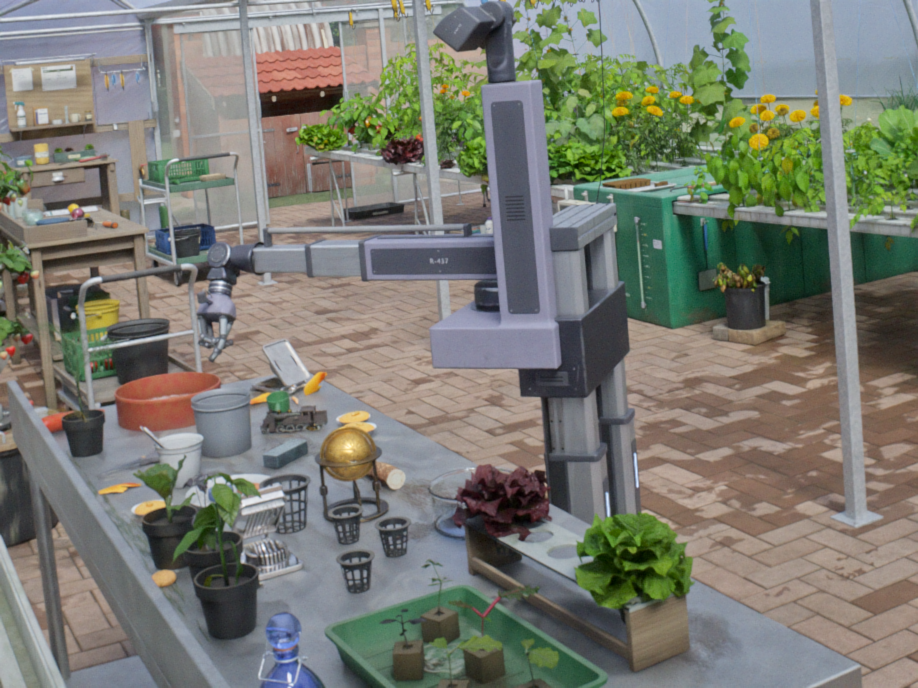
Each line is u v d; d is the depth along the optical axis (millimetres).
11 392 2828
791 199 6614
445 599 1740
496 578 1831
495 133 2706
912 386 5458
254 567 1785
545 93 9543
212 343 3081
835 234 4059
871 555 3784
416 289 8660
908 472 4443
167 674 1606
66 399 5683
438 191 6682
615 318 2934
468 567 1901
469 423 5531
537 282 2687
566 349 2695
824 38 4050
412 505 2216
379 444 2580
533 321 2692
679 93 8593
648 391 5782
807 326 6708
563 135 8493
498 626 1669
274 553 1967
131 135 11744
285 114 15857
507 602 1793
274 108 15791
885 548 3823
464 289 8527
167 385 3004
